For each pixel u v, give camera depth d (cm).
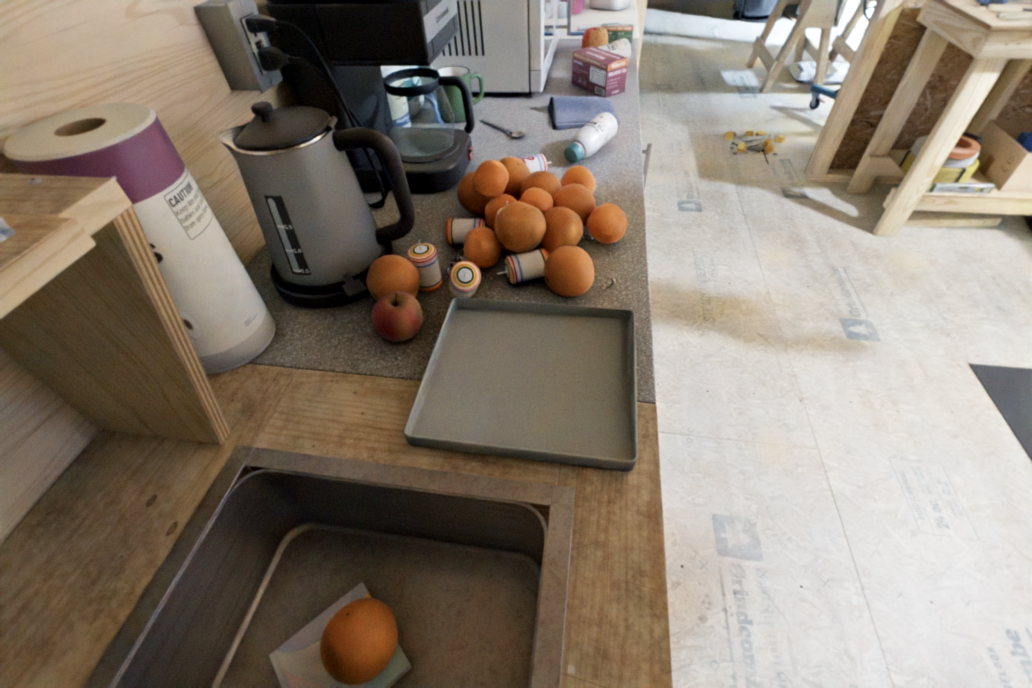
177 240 47.4
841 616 116.4
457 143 90.3
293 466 49.2
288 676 46.5
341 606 50.5
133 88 54.6
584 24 161.2
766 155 280.6
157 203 44.8
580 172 78.3
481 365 57.3
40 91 45.6
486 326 61.9
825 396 161.1
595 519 44.1
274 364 59.7
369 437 51.5
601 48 125.7
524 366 56.9
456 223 72.8
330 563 55.3
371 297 67.7
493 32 108.1
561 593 39.7
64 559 43.9
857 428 152.0
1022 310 184.2
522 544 52.7
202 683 46.1
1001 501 133.8
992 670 107.7
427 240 76.9
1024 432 147.7
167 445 52.0
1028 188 199.3
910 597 118.5
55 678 37.5
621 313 60.7
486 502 46.3
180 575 42.4
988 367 165.6
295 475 49.0
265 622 51.3
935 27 186.7
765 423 155.0
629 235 75.1
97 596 41.6
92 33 49.8
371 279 61.6
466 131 86.1
